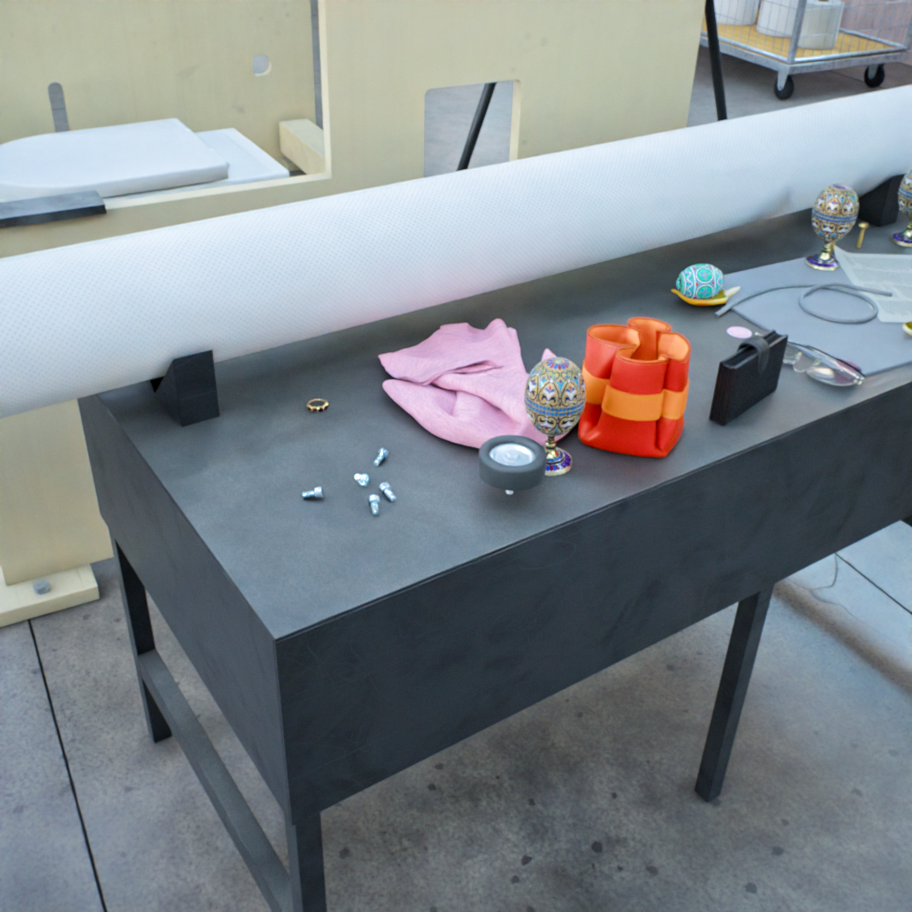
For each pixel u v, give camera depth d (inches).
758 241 57.39
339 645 32.26
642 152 49.26
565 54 64.91
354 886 50.09
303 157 128.59
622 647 41.84
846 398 43.26
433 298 44.72
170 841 51.88
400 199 43.02
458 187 44.40
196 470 37.62
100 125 124.07
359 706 34.26
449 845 52.13
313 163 125.90
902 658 64.06
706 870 51.36
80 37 118.28
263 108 132.17
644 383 37.20
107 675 61.04
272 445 39.11
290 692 32.04
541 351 45.96
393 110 61.45
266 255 39.55
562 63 65.14
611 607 39.95
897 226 59.89
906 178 56.02
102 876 50.16
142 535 42.38
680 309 49.91
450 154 143.37
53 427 61.57
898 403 44.95
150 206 57.61
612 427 38.60
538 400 36.21
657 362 36.81
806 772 56.56
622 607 40.39
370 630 32.74
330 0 56.50
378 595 32.28
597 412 39.26
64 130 147.49
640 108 69.63
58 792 54.12
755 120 53.71
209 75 127.01
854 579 70.21
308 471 37.76
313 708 33.01
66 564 66.77
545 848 52.14
